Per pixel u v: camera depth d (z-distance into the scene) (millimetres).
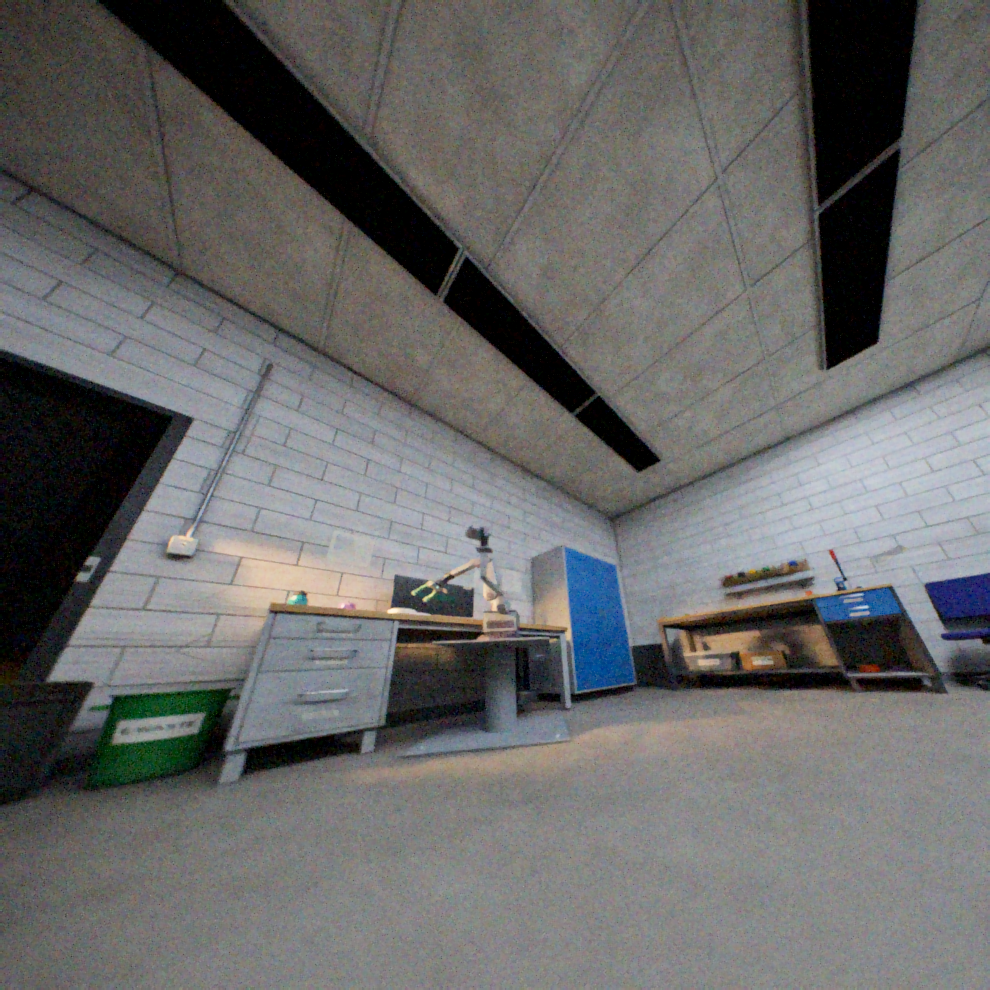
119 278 1434
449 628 1473
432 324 1923
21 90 1106
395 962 285
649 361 2243
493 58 1099
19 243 1245
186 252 1541
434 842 483
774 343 2167
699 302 1890
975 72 1181
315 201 1402
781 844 426
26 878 452
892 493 2492
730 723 1215
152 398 1385
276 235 1501
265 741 907
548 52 1094
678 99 1201
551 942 296
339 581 1700
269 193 1371
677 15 1042
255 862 458
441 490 2427
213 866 454
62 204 1373
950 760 695
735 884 357
